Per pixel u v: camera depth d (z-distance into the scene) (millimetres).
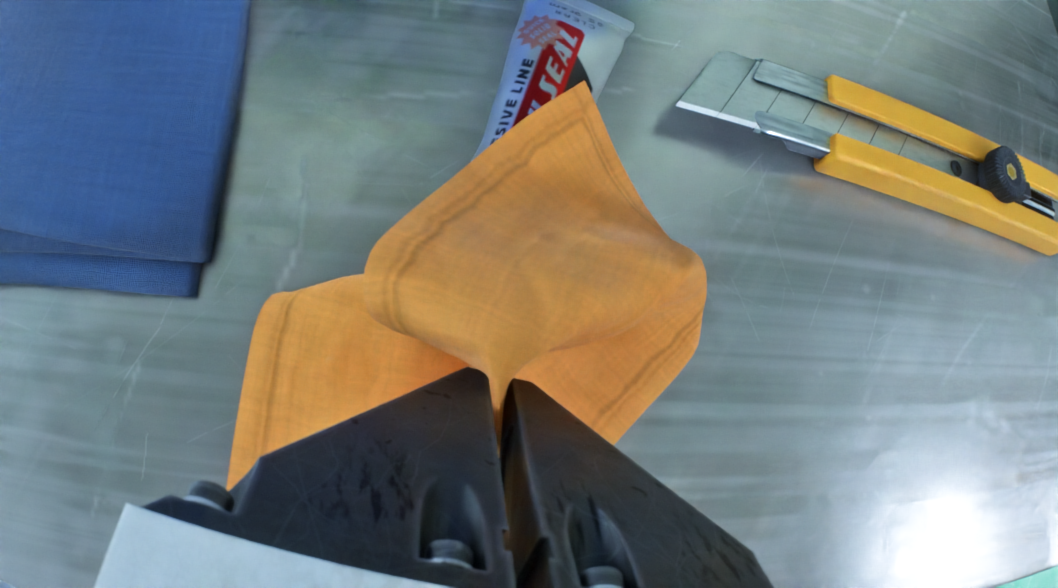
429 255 135
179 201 181
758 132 218
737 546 95
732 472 207
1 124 170
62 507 162
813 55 244
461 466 96
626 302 140
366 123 202
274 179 193
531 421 117
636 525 94
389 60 207
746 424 210
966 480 227
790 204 228
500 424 131
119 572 56
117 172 178
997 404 236
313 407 180
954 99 259
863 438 219
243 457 177
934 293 237
